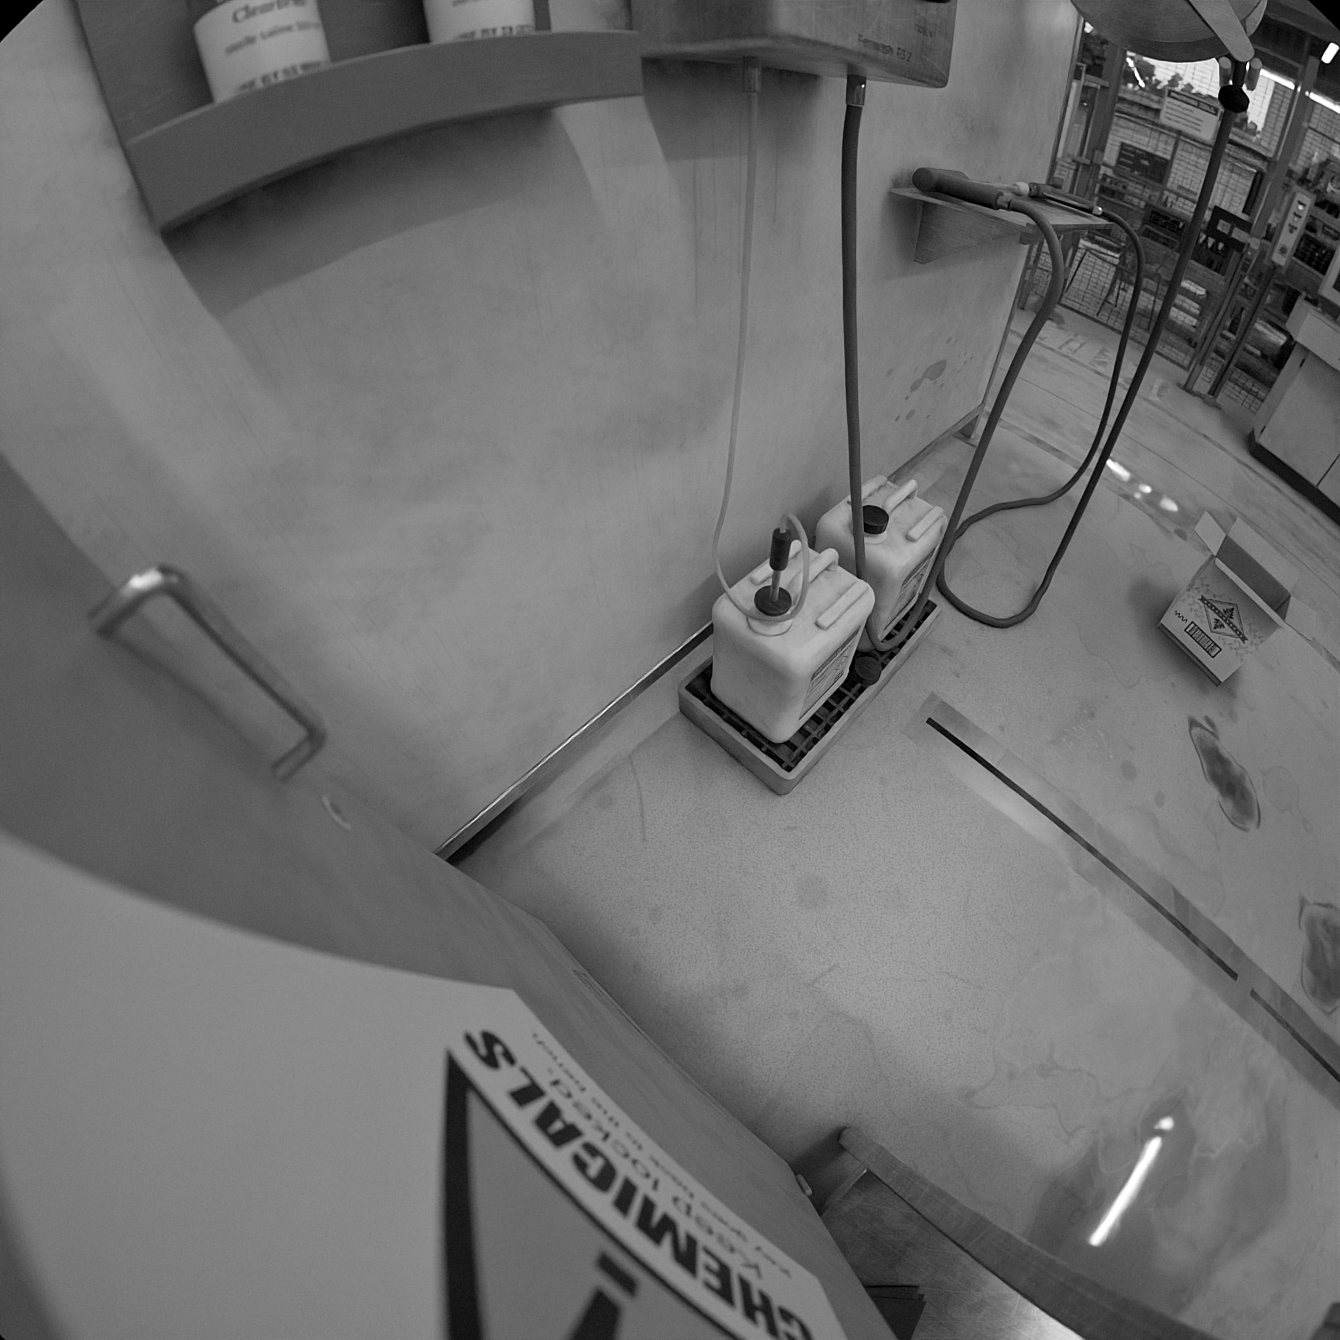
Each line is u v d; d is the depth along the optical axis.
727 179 0.448
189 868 0.118
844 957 0.874
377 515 0.448
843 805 1.030
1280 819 0.892
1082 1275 0.165
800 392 0.814
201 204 0.141
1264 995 0.682
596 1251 0.125
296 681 0.478
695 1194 0.247
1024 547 1.410
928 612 1.171
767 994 0.849
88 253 0.149
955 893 0.918
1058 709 1.116
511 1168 0.140
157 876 0.101
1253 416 2.186
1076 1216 0.546
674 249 0.477
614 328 0.502
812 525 1.167
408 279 0.329
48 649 0.099
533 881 0.974
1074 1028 0.748
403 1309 0.056
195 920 0.104
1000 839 0.966
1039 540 1.427
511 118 0.280
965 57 0.470
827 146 0.487
